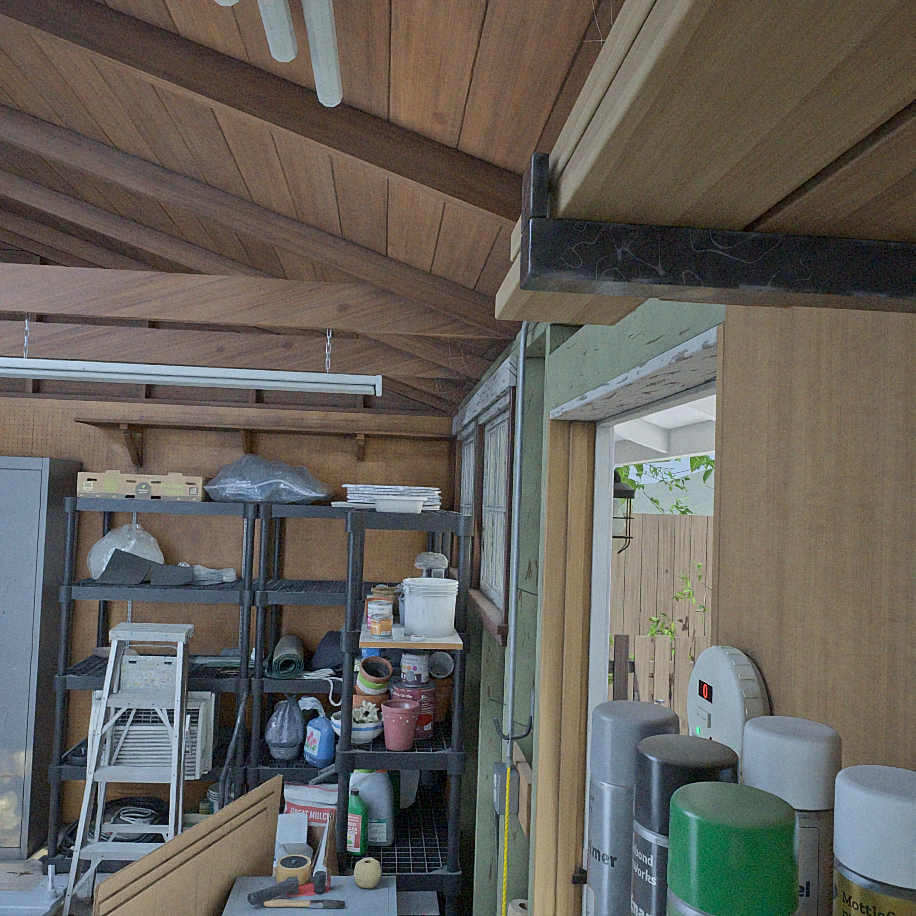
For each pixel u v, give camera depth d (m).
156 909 2.047
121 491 3.967
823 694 0.682
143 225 3.237
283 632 4.576
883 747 0.599
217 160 2.146
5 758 3.995
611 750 0.577
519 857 2.331
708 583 7.328
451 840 2.927
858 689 0.633
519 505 2.141
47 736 4.181
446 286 2.447
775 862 0.391
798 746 0.540
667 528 7.313
